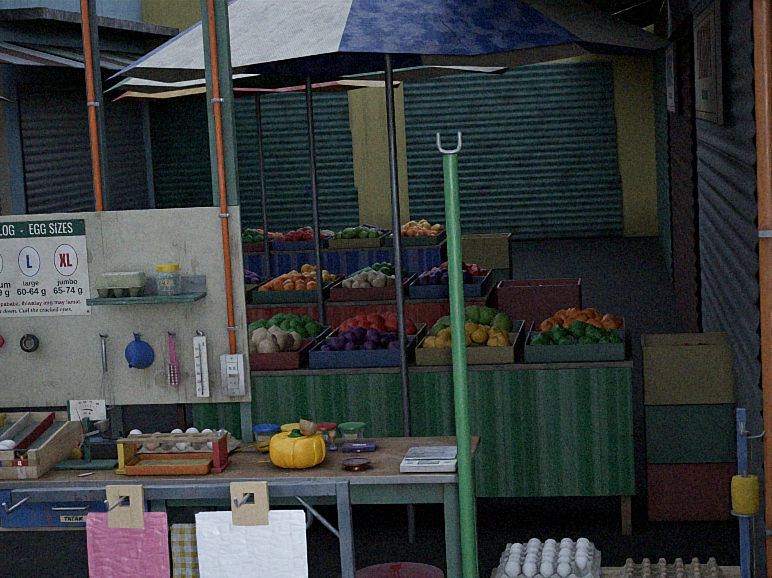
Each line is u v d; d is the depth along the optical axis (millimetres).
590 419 6411
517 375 6434
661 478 6634
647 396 6559
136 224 4767
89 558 2536
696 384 6523
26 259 4831
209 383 4795
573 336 6534
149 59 5643
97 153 4828
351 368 6546
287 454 4394
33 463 4461
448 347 6513
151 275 4780
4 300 4858
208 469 4413
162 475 4420
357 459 4407
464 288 8771
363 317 7054
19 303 4852
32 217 4813
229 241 4730
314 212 8757
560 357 6422
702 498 6619
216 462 4425
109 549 2530
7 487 4442
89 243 4796
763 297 4558
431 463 4287
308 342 6937
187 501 4401
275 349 6648
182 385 4809
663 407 6575
